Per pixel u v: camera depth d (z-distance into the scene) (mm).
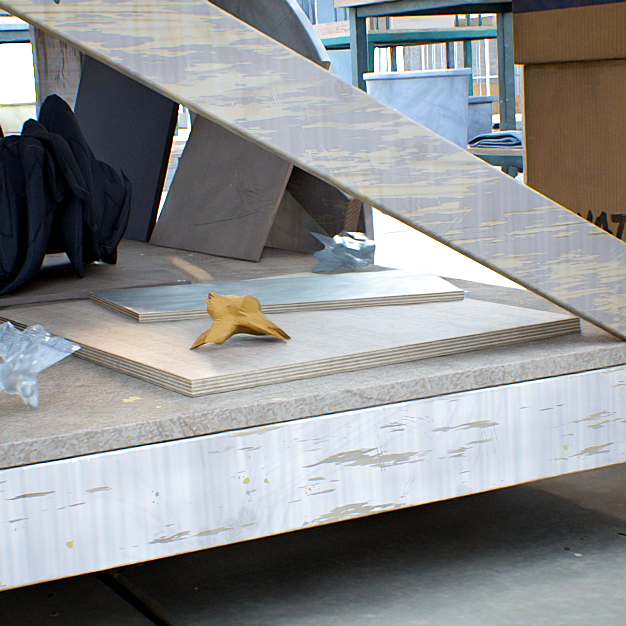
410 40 6729
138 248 2307
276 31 2193
